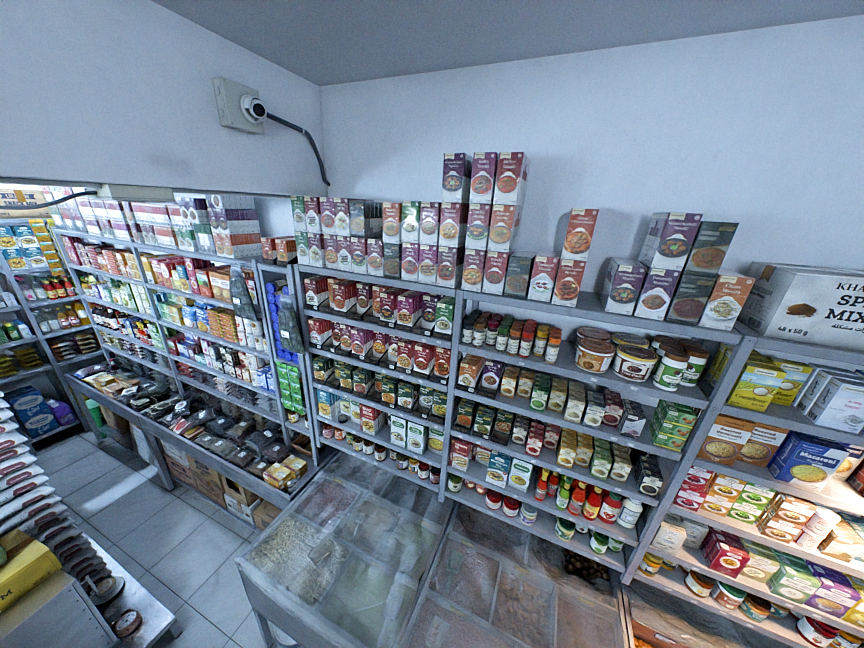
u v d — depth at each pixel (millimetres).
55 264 2930
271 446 2135
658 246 925
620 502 1310
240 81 1179
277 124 1355
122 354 2966
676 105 1018
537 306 1128
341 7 894
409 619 1316
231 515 2423
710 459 1068
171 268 2157
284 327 1648
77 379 2856
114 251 2406
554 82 1131
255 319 1792
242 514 2346
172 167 1036
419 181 1471
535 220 1316
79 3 787
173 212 1887
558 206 1262
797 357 1106
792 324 862
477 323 1270
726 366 957
